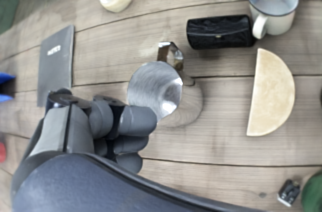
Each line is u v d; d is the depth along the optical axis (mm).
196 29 338
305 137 303
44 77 571
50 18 622
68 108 53
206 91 385
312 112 302
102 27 509
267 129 310
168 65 317
